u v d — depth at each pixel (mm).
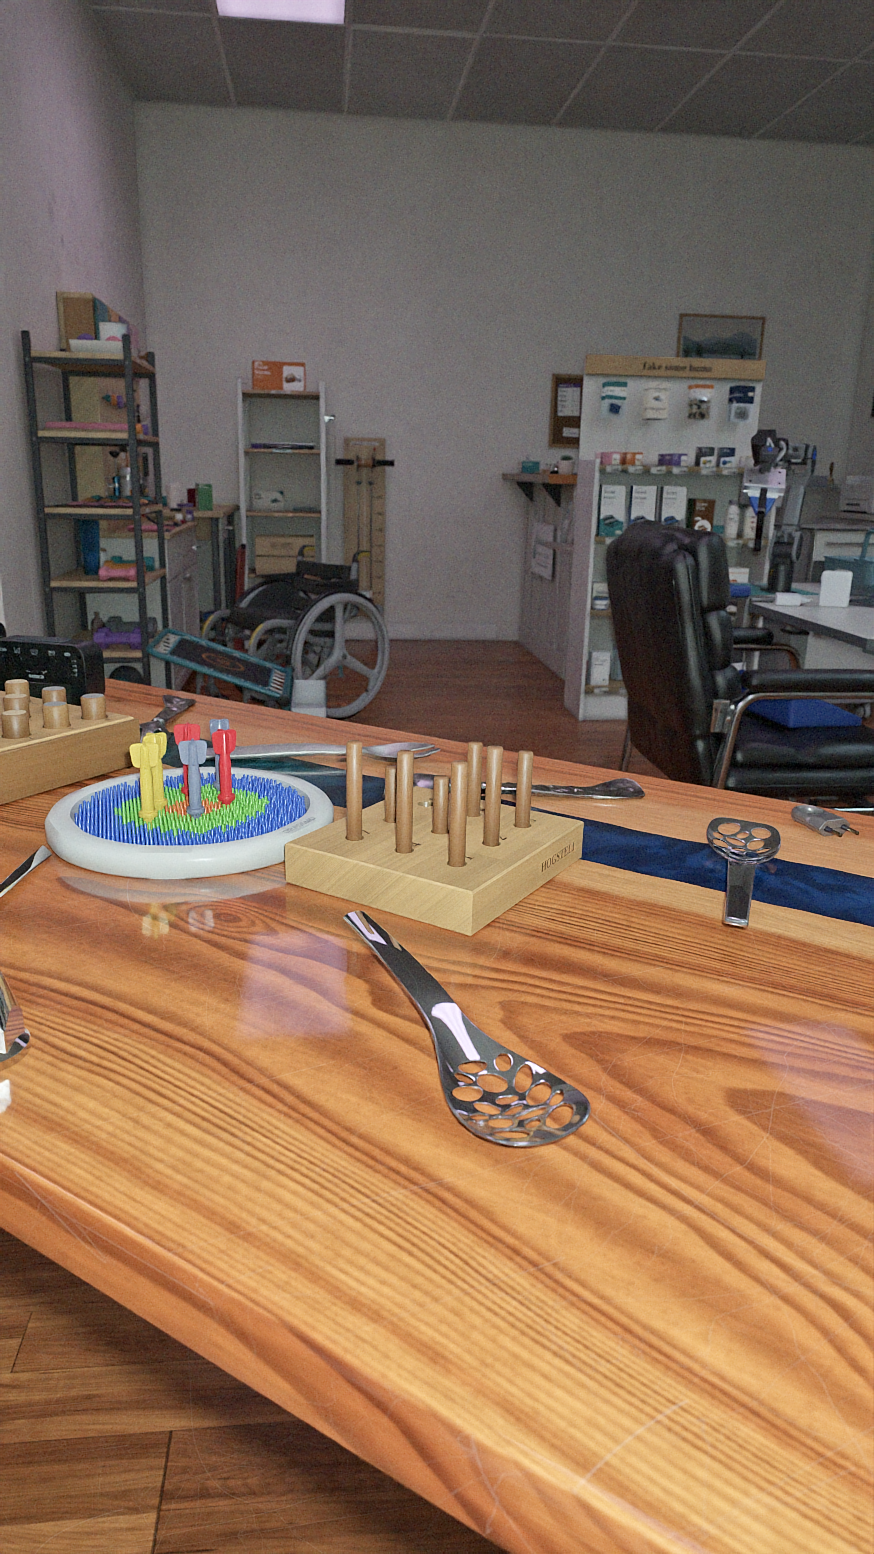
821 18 4468
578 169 6013
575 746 4167
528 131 5927
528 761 808
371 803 983
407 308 6132
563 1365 367
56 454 3940
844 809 2212
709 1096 529
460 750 1178
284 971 651
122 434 3562
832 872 836
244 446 6217
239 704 1383
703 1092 532
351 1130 495
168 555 4304
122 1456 1138
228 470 6290
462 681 5415
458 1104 506
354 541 6463
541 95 5448
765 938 713
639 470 4300
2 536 3261
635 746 2674
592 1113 513
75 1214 445
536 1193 455
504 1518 341
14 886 760
